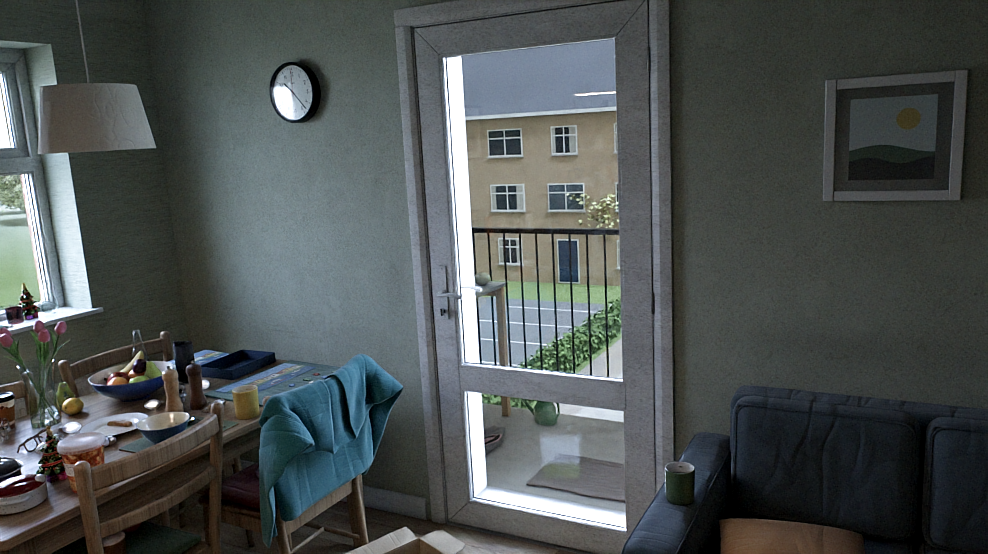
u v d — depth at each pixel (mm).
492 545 3082
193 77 3482
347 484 2754
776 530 2027
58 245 3404
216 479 2323
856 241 2324
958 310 2232
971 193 2162
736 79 2397
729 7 2367
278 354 3564
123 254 3503
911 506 2108
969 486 2014
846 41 2236
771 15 2316
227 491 2638
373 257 3197
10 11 3019
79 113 2271
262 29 3243
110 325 3459
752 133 2405
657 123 2523
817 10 2256
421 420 3242
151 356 3658
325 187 3246
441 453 3225
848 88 2235
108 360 3062
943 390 2290
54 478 2121
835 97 2255
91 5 3318
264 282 3518
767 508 2268
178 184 3661
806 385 2474
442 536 2692
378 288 3216
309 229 3331
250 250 3521
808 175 2352
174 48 3504
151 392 2762
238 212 3511
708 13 2399
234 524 2578
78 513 1970
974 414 2163
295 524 2526
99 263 3400
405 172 3042
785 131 2359
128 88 2374
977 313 2211
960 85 2105
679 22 2444
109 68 3405
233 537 3256
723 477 2338
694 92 2464
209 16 3368
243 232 3520
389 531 3236
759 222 2446
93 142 2282
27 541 1886
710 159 2480
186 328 3831
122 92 2348
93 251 3372
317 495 2521
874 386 2379
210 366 3085
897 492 2102
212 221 3601
